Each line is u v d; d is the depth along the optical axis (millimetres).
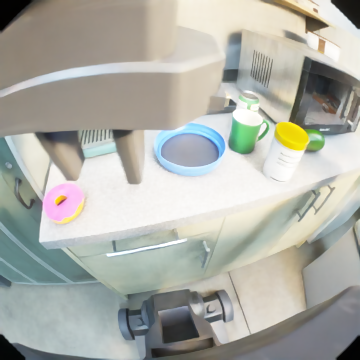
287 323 89
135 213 425
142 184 476
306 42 753
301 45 568
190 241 616
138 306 1058
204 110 73
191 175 488
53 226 395
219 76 64
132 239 521
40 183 487
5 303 846
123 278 748
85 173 498
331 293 760
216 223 571
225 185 475
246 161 528
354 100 512
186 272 864
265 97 649
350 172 536
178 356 109
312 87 448
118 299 1078
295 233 941
